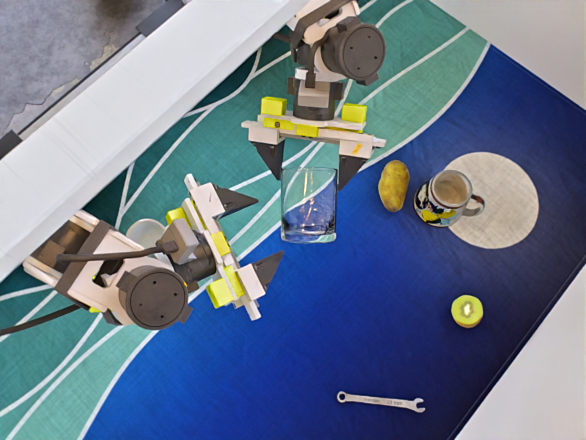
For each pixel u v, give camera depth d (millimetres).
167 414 829
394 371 850
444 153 977
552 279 899
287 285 896
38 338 868
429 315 880
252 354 859
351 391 840
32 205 200
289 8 238
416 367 852
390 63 1041
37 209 199
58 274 491
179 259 516
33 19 2031
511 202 945
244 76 1031
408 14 1080
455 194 939
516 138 987
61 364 854
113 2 2056
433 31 1066
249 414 829
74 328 873
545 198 948
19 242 197
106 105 214
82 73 1950
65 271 461
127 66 220
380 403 830
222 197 614
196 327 873
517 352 860
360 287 895
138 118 212
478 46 1054
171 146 982
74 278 459
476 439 745
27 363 855
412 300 888
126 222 933
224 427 823
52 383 844
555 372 688
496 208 942
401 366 853
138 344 864
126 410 831
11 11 2044
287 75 1032
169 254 553
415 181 959
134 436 819
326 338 868
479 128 994
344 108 640
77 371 851
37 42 1996
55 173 204
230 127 995
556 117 1002
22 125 1882
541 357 766
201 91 227
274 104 637
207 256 571
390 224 932
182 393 840
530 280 899
